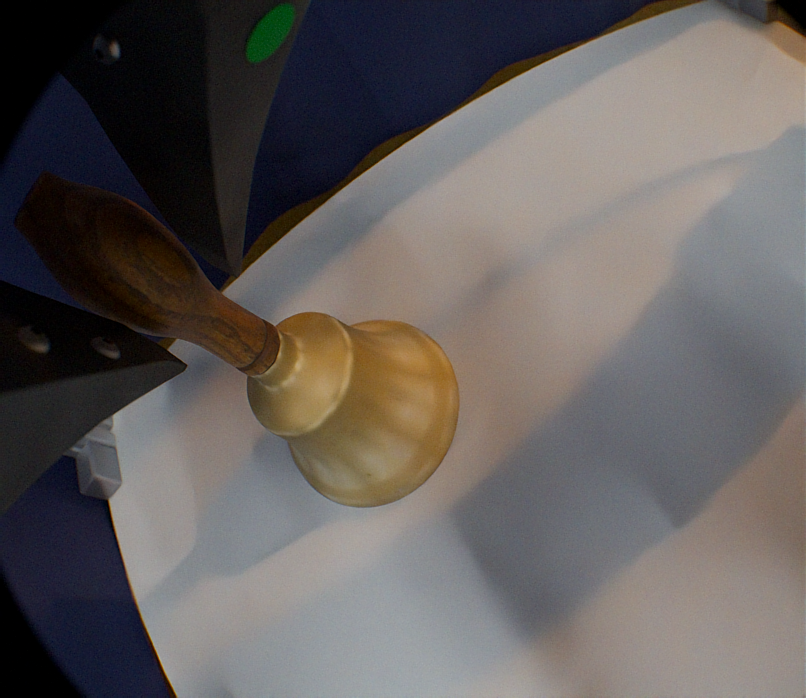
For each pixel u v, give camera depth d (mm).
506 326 185
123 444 247
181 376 243
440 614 154
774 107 175
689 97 195
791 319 144
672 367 157
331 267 227
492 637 145
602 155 198
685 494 140
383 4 165
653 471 147
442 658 147
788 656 100
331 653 160
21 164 111
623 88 210
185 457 221
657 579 133
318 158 228
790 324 143
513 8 204
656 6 1327
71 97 112
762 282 153
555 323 178
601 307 174
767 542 122
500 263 195
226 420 218
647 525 142
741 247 161
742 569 123
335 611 166
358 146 243
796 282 147
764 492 129
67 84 106
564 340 175
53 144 119
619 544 143
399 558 166
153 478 226
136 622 193
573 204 194
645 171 188
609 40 230
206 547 197
